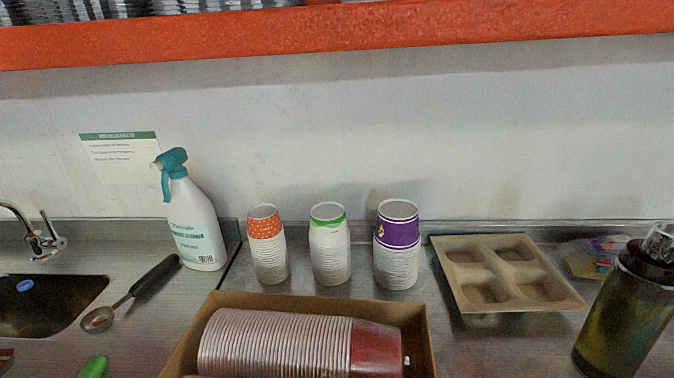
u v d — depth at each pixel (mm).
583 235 665
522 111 578
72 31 334
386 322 498
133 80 608
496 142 609
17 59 349
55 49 343
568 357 462
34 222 779
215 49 337
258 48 335
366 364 384
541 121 584
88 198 750
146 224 754
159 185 717
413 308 476
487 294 569
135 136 660
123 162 692
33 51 345
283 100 603
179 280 649
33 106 649
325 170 666
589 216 668
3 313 715
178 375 431
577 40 519
